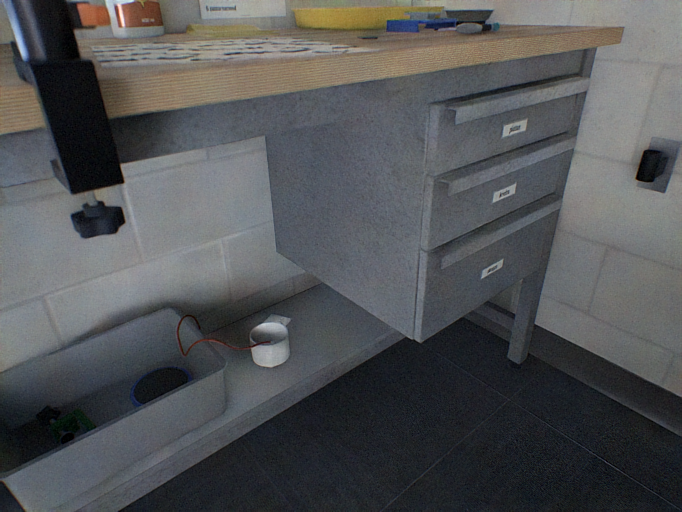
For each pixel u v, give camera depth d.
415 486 1.012
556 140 0.936
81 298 1.013
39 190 0.888
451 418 1.175
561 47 0.787
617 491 0.996
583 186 1.111
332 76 0.507
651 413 1.161
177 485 1.023
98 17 0.310
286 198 1.119
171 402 0.862
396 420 1.172
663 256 1.026
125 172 0.977
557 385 1.270
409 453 1.086
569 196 1.146
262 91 0.459
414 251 0.830
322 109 0.560
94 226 0.401
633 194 1.032
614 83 0.991
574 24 1.014
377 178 0.843
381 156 0.816
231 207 1.172
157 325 1.076
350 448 1.101
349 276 1.018
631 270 1.089
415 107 0.721
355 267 0.989
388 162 0.807
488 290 1.013
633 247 1.069
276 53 0.529
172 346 1.119
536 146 0.901
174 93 0.406
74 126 0.339
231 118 0.488
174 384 0.981
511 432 1.135
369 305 0.994
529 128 0.877
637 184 1.015
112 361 1.033
